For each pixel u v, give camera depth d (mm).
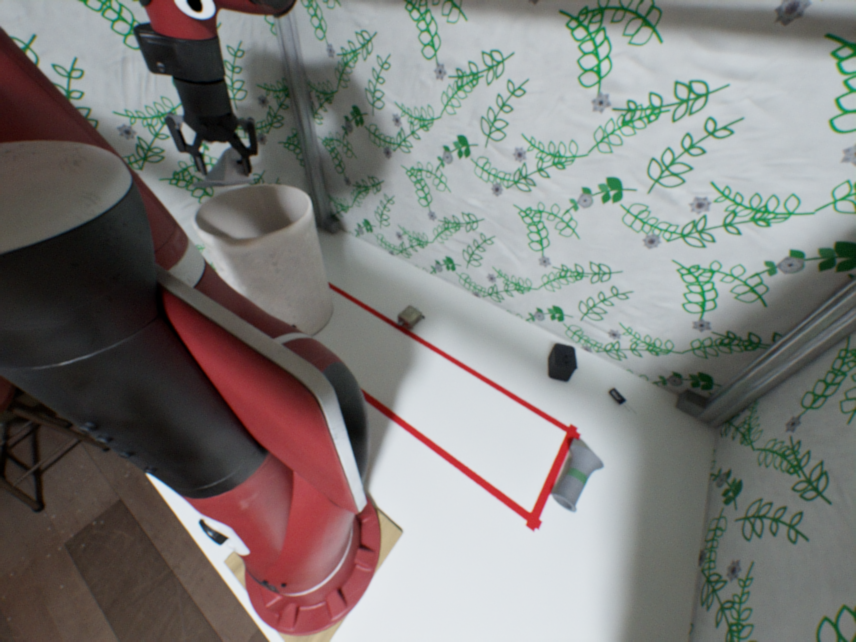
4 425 1569
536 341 886
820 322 520
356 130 920
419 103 763
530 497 621
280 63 889
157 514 1339
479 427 713
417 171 873
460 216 871
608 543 574
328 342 860
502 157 717
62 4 571
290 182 1070
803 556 395
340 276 1045
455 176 813
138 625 1115
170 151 783
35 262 109
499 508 606
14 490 1249
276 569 365
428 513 597
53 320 121
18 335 119
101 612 1134
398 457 663
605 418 737
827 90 421
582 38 532
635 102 537
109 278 128
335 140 990
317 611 487
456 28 632
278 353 130
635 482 645
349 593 502
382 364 818
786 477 479
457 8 613
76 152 131
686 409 747
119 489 1397
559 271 787
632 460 675
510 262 857
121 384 150
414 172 881
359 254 1129
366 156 951
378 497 612
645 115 539
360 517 560
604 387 793
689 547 574
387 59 750
